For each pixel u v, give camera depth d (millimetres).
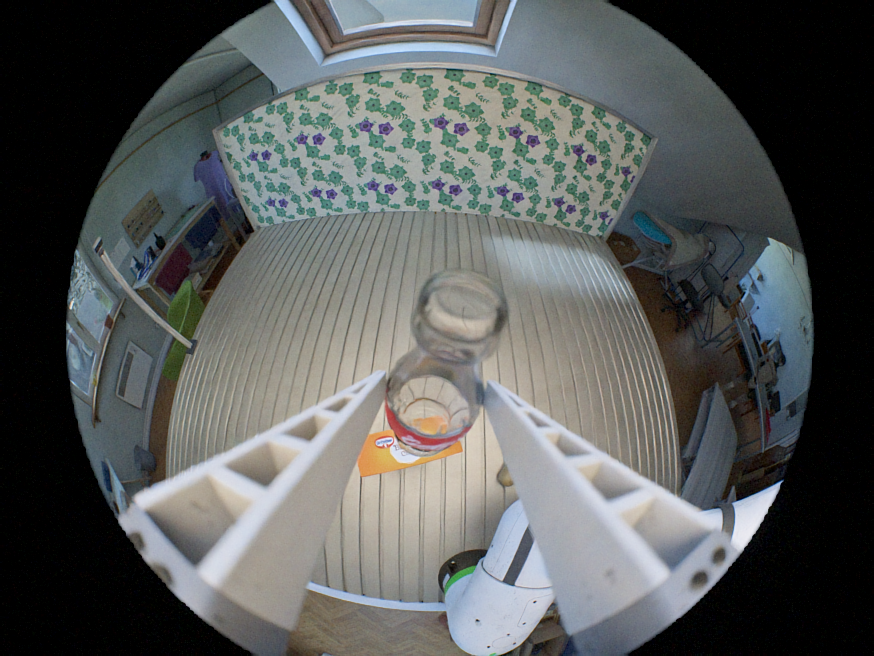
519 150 621
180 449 333
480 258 746
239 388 476
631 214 1643
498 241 802
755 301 1366
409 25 284
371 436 298
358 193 796
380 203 848
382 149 635
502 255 762
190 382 453
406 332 591
